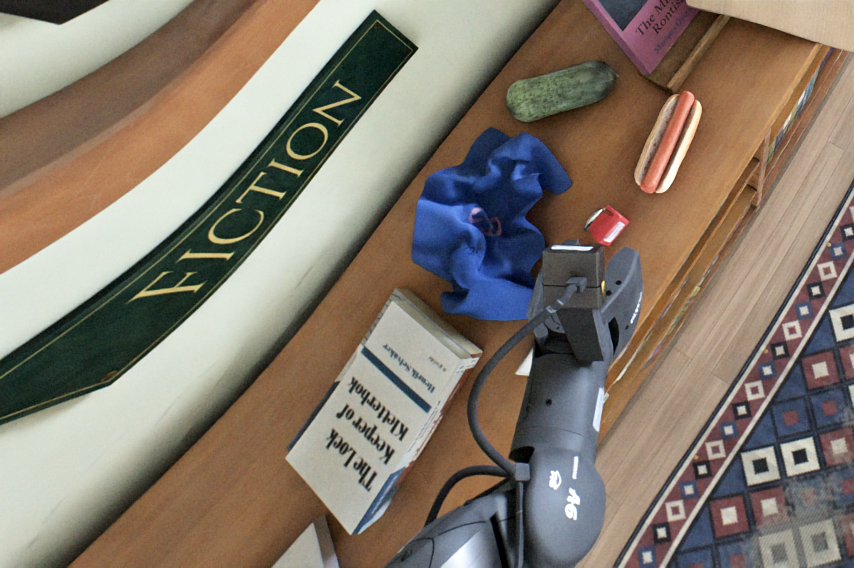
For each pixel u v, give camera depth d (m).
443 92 0.633
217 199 0.386
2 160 0.261
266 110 0.407
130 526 0.451
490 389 0.492
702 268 1.073
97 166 0.248
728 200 0.869
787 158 1.554
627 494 1.115
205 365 0.459
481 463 0.454
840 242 1.420
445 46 0.601
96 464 0.432
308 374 0.496
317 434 0.426
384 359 0.460
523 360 0.487
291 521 0.437
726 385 1.251
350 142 0.520
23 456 0.387
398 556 0.222
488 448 0.256
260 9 0.289
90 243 0.335
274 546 0.431
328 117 0.469
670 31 0.660
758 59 0.677
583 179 0.610
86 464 0.425
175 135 0.270
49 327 0.345
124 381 0.407
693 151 0.622
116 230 0.342
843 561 1.020
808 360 1.269
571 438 0.312
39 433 0.384
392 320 0.480
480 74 0.685
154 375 0.423
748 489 1.110
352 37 0.464
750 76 0.666
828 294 1.352
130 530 0.450
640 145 0.628
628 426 1.203
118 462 0.446
